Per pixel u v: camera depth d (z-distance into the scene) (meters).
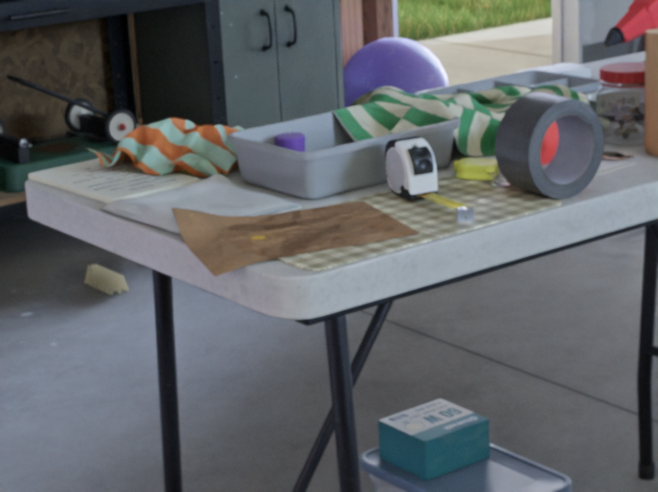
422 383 3.278
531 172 1.732
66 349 3.602
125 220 1.784
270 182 1.868
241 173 1.916
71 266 4.241
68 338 3.675
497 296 3.798
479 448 2.344
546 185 1.748
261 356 3.487
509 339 3.504
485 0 8.125
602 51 6.328
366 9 5.653
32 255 4.365
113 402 3.271
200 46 4.727
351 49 5.682
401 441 2.323
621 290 3.790
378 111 2.025
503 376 3.291
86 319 3.802
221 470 2.914
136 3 4.258
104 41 4.981
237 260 1.603
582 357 3.372
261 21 4.788
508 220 1.696
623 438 2.953
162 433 2.094
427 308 3.741
